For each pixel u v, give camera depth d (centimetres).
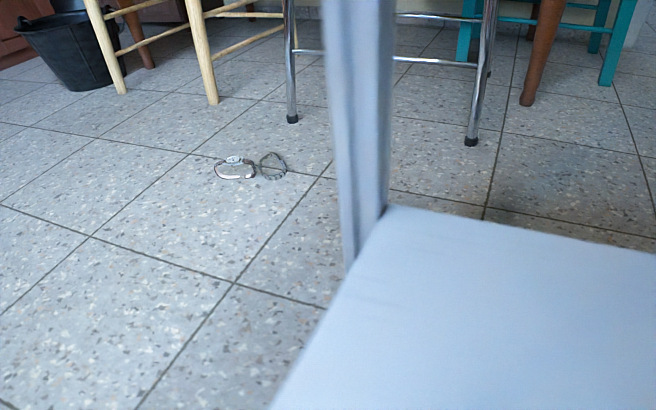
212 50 144.0
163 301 54.5
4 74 145.4
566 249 31.8
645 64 123.1
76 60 110.2
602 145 82.1
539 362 24.1
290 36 78.4
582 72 116.3
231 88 112.6
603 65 103.9
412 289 29.6
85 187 77.3
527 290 28.8
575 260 30.8
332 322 27.6
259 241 63.5
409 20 160.8
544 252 31.7
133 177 79.3
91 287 56.6
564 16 137.5
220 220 67.8
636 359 23.5
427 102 100.0
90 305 53.9
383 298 29.1
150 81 122.4
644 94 103.4
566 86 107.4
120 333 50.1
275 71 121.5
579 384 22.6
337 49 23.5
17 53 153.6
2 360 46.5
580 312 26.9
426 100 100.9
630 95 102.8
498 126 89.4
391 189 72.6
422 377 23.9
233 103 104.3
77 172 82.0
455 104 98.7
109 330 50.5
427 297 29.0
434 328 26.8
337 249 61.5
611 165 76.1
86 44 108.0
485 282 29.7
